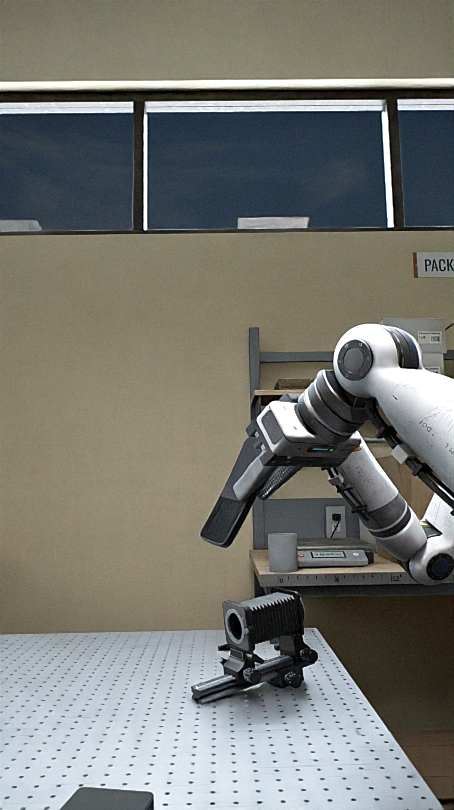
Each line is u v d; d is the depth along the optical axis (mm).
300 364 2531
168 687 1069
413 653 2385
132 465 2468
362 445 929
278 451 589
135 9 2736
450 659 2383
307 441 593
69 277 2569
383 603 2408
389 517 957
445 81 2729
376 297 2573
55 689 1069
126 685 1084
